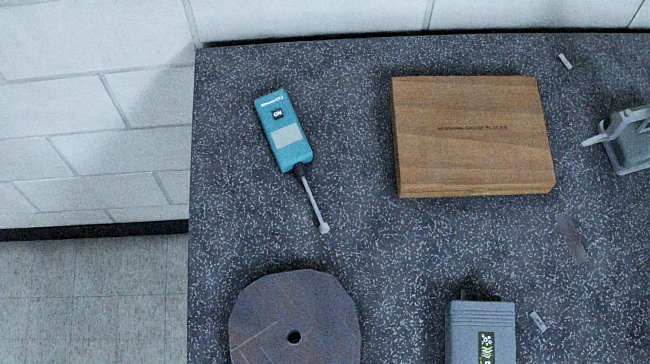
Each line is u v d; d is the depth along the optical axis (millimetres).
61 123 1195
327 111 921
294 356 752
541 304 802
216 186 872
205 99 930
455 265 826
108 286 1722
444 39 977
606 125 885
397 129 869
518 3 966
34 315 1681
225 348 779
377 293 810
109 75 1065
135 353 1645
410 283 816
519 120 876
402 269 824
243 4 932
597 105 930
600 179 878
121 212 1632
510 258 829
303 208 859
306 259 829
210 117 917
